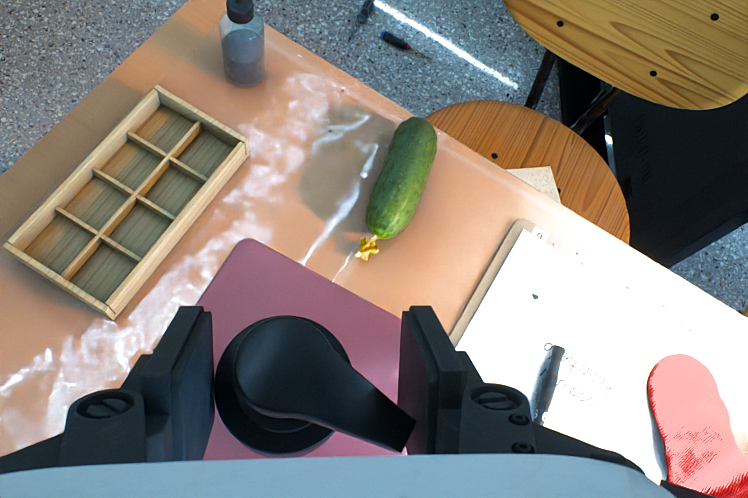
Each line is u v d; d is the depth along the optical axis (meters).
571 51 0.945
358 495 0.072
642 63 0.905
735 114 1.087
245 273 0.191
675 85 0.900
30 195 0.601
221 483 0.074
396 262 0.630
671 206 1.249
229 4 0.589
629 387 0.610
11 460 0.099
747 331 0.659
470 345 0.602
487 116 1.070
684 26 0.836
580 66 0.958
